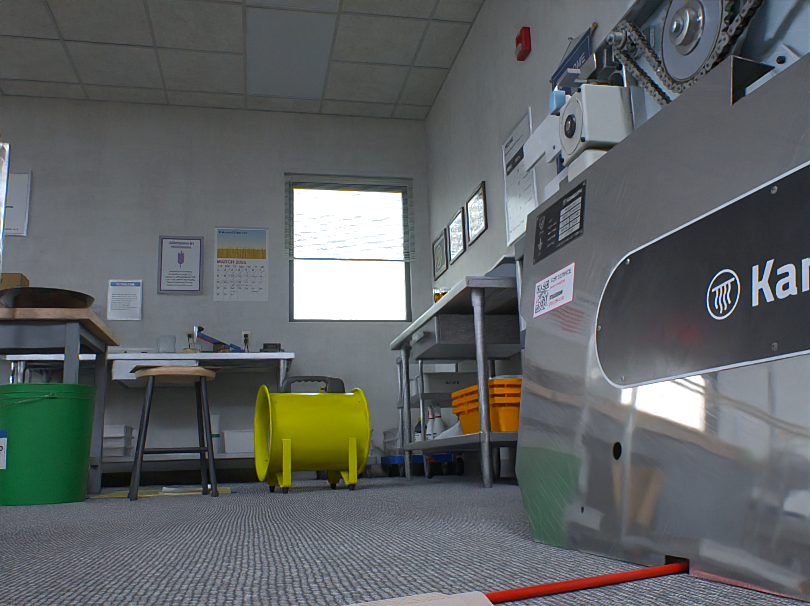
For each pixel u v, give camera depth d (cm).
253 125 623.2
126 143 599.5
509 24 439.1
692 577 62.5
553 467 90.6
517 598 54.5
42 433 266.6
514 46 430.2
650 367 73.5
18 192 575.0
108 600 60.7
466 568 71.7
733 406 61.1
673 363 69.9
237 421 571.2
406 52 546.0
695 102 74.1
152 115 608.4
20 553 100.0
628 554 72.0
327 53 541.9
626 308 79.9
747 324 60.9
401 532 110.8
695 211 70.9
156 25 503.4
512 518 130.2
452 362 528.6
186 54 539.5
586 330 88.3
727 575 58.5
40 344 325.7
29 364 504.9
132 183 593.7
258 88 589.2
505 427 285.7
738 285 62.8
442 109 593.7
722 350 63.4
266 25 505.7
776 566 53.8
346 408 301.1
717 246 66.5
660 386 71.6
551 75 376.1
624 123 110.8
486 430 278.8
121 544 107.3
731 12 86.6
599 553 77.1
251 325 588.4
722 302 64.5
